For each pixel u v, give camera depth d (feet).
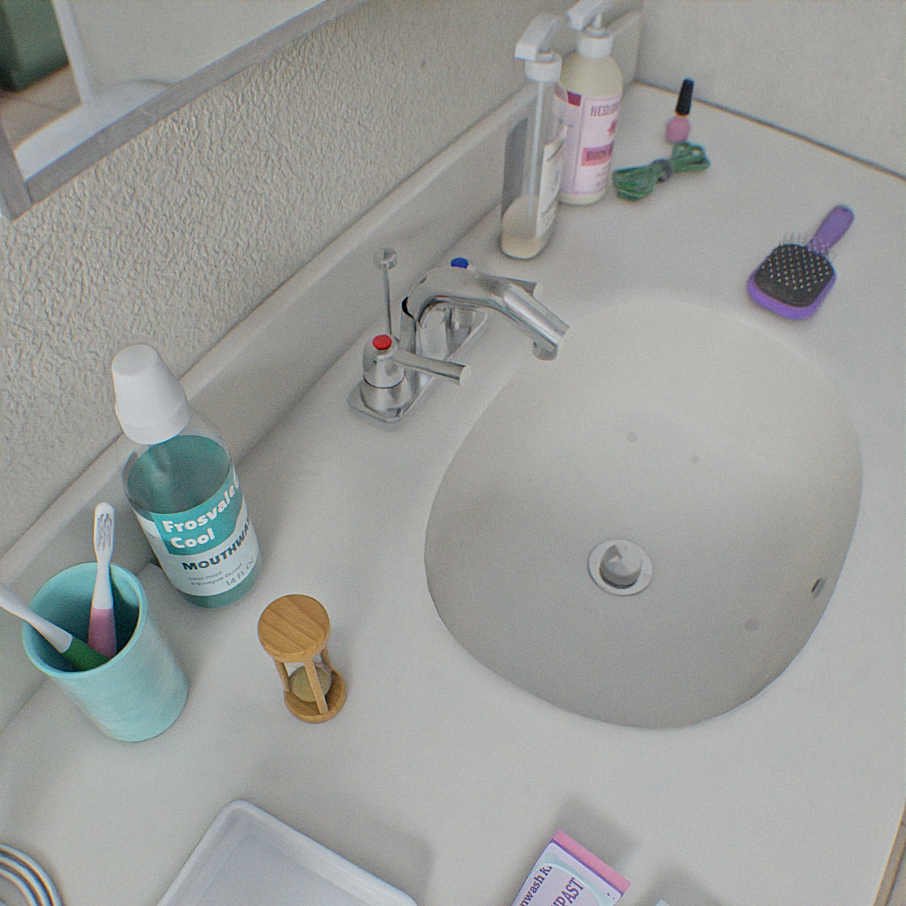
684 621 2.395
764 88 3.159
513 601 2.401
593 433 2.718
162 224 1.513
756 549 2.521
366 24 1.732
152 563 1.893
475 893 1.521
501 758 1.667
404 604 1.847
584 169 2.567
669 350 2.605
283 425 2.113
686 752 1.687
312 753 1.655
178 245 1.582
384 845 1.563
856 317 2.464
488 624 2.347
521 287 2.087
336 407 2.152
